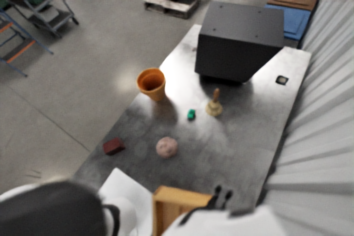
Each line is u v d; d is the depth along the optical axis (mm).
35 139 1855
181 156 636
